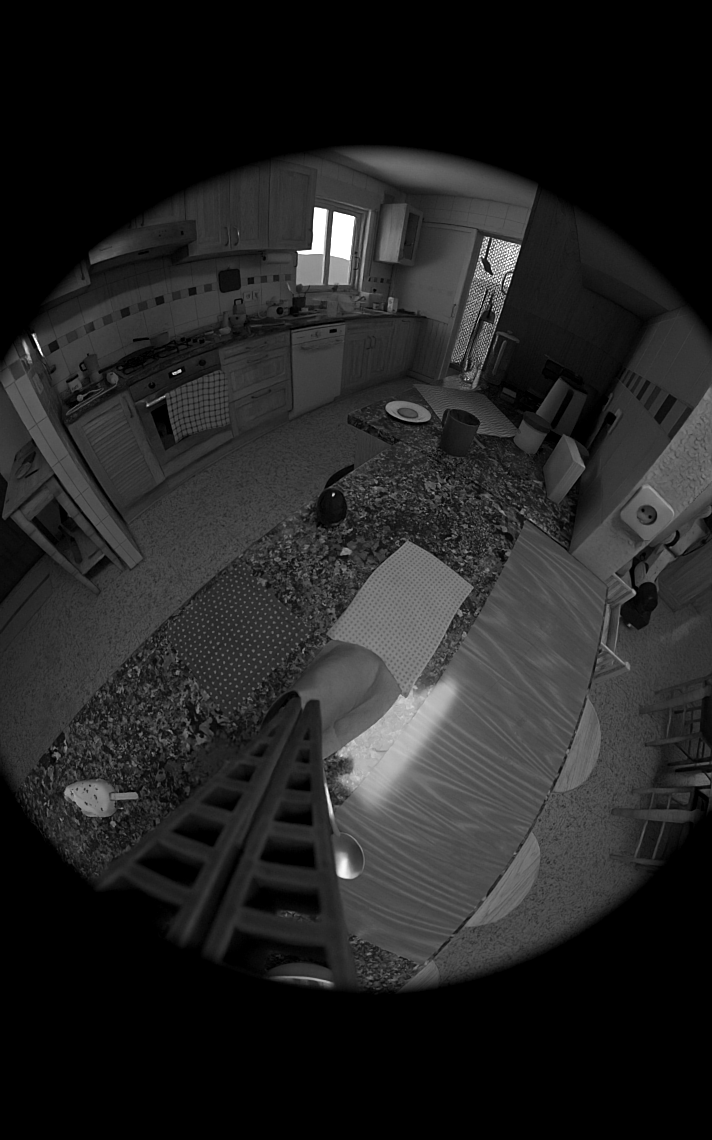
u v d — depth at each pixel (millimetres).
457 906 166
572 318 682
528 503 560
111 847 143
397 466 548
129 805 186
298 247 1153
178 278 955
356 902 170
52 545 821
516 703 318
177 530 1507
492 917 269
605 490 440
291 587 380
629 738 1035
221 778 51
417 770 269
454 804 246
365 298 1973
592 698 1186
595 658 361
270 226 891
